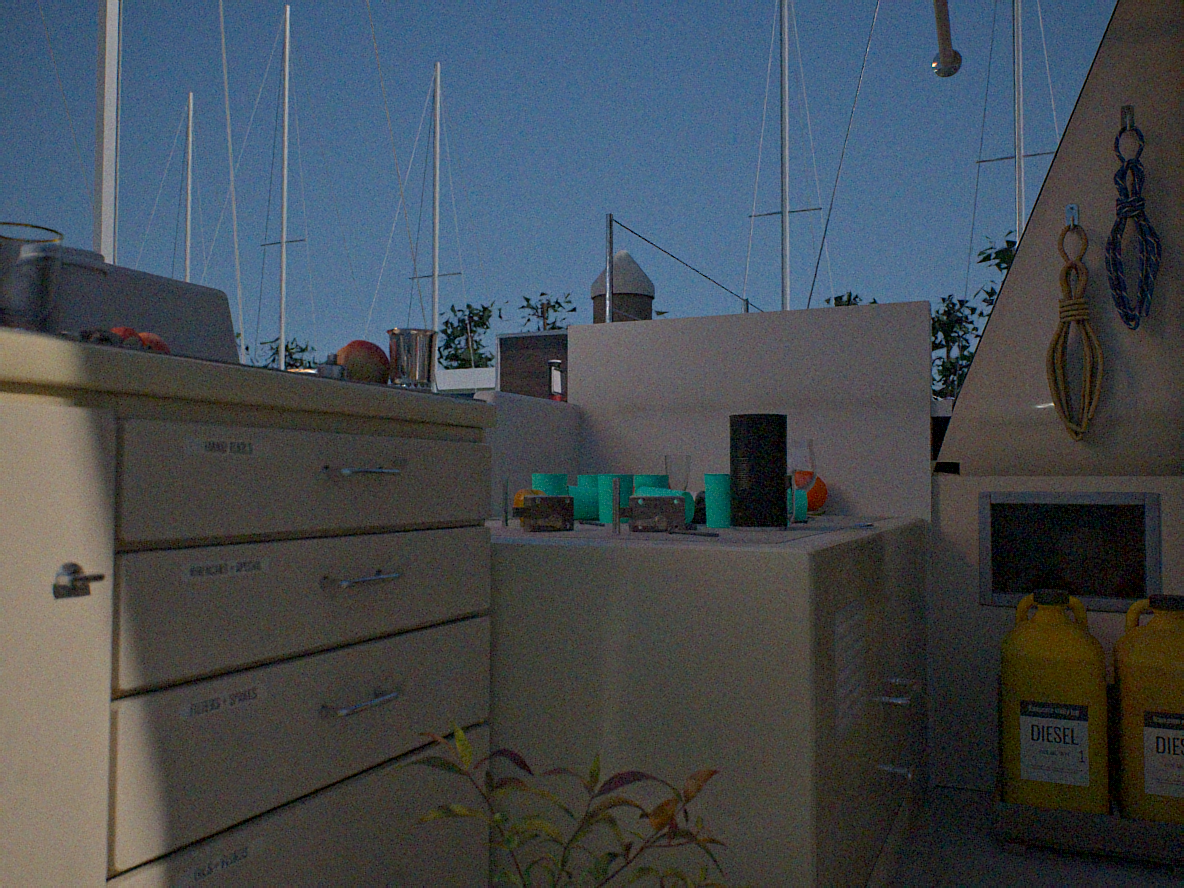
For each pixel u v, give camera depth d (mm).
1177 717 1889
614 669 1335
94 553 811
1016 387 2401
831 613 1341
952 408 2478
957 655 2432
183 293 1546
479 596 1362
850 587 1475
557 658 1371
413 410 1221
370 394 1143
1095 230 2342
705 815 1274
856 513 2528
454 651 1302
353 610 1113
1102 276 2332
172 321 1525
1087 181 2354
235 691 949
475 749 1346
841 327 2562
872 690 1646
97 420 815
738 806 1257
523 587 1398
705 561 1288
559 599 1374
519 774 1389
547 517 1654
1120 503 2293
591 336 2860
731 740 1264
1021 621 2206
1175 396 2260
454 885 1293
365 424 1166
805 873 1220
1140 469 2284
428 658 1247
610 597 1342
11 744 743
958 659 2431
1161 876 1877
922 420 2469
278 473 1008
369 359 1329
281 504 1011
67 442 790
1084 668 1959
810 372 2591
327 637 1072
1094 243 2342
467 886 1322
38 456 767
